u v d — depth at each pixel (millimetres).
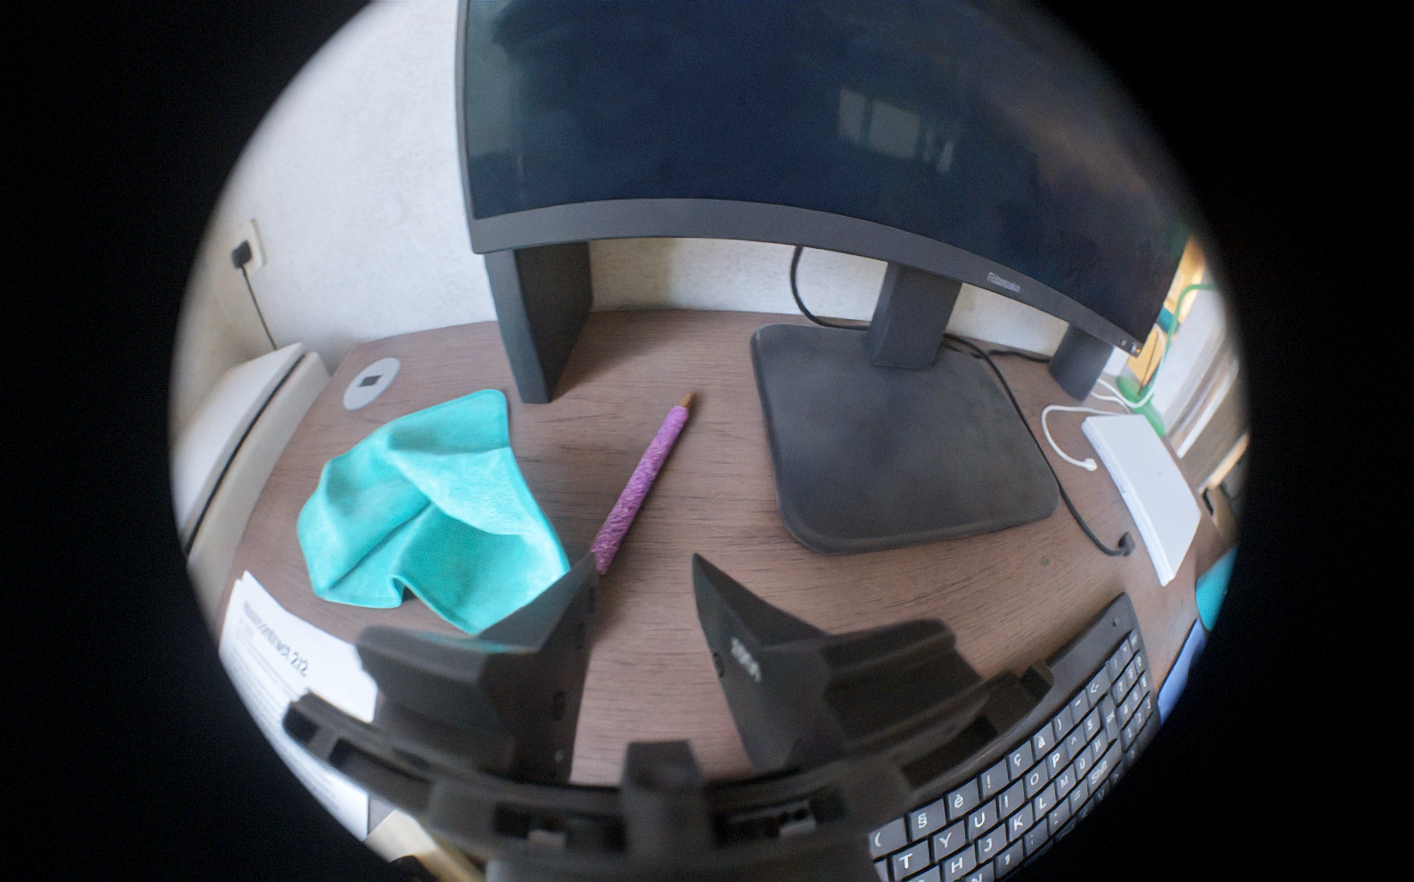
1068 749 53
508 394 241
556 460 204
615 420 229
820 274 333
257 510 121
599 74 84
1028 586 147
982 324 371
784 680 55
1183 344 431
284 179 118
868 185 119
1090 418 245
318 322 276
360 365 265
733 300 352
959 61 65
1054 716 72
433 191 223
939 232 130
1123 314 137
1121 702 55
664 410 237
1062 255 122
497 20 53
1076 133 65
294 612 90
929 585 157
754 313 334
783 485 186
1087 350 261
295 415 215
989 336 383
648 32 72
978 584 154
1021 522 173
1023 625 130
